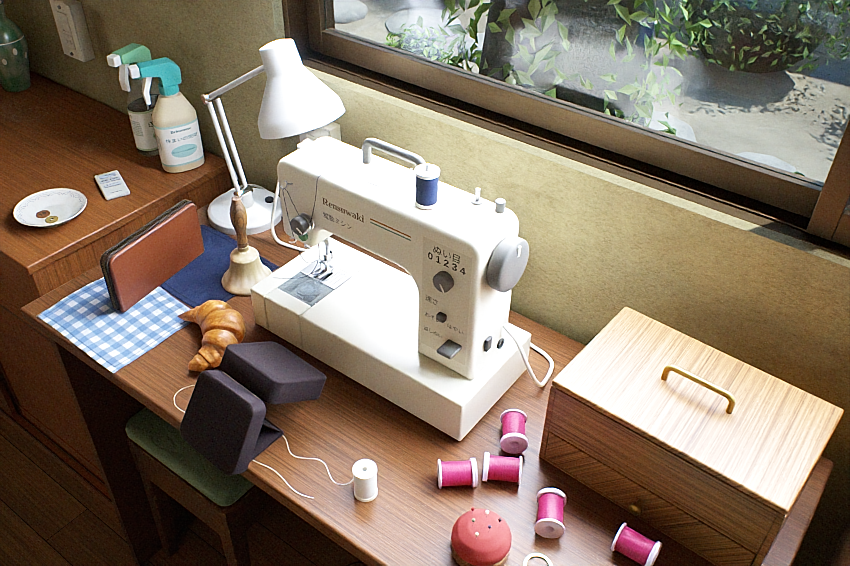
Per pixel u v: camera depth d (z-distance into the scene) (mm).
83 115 1683
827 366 984
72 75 1770
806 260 930
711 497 844
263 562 1680
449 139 1178
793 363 1011
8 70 1721
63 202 1402
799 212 974
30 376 1706
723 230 977
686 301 1064
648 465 884
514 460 963
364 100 1246
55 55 1771
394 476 981
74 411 1636
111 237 1386
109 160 1537
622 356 955
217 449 971
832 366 979
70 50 1664
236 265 1235
